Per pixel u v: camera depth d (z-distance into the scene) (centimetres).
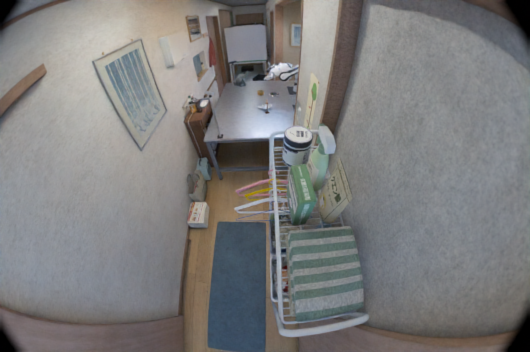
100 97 63.3
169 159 154.1
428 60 17.4
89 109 57.0
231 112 206.1
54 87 30.4
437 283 16.8
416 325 17.2
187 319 127.2
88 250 53.8
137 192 104.8
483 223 10.0
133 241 93.6
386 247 37.0
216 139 174.8
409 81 25.0
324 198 47.2
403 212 31.8
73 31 26.3
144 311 82.4
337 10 35.7
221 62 359.8
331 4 37.5
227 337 117.5
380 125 39.9
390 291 30.8
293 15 193.6
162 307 105.7
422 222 25.1
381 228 40.6
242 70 436.3
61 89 35.0
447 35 10.0
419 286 21.5
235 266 165.4
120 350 40.4
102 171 71.6
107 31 49.4
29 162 24.0
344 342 39.8
